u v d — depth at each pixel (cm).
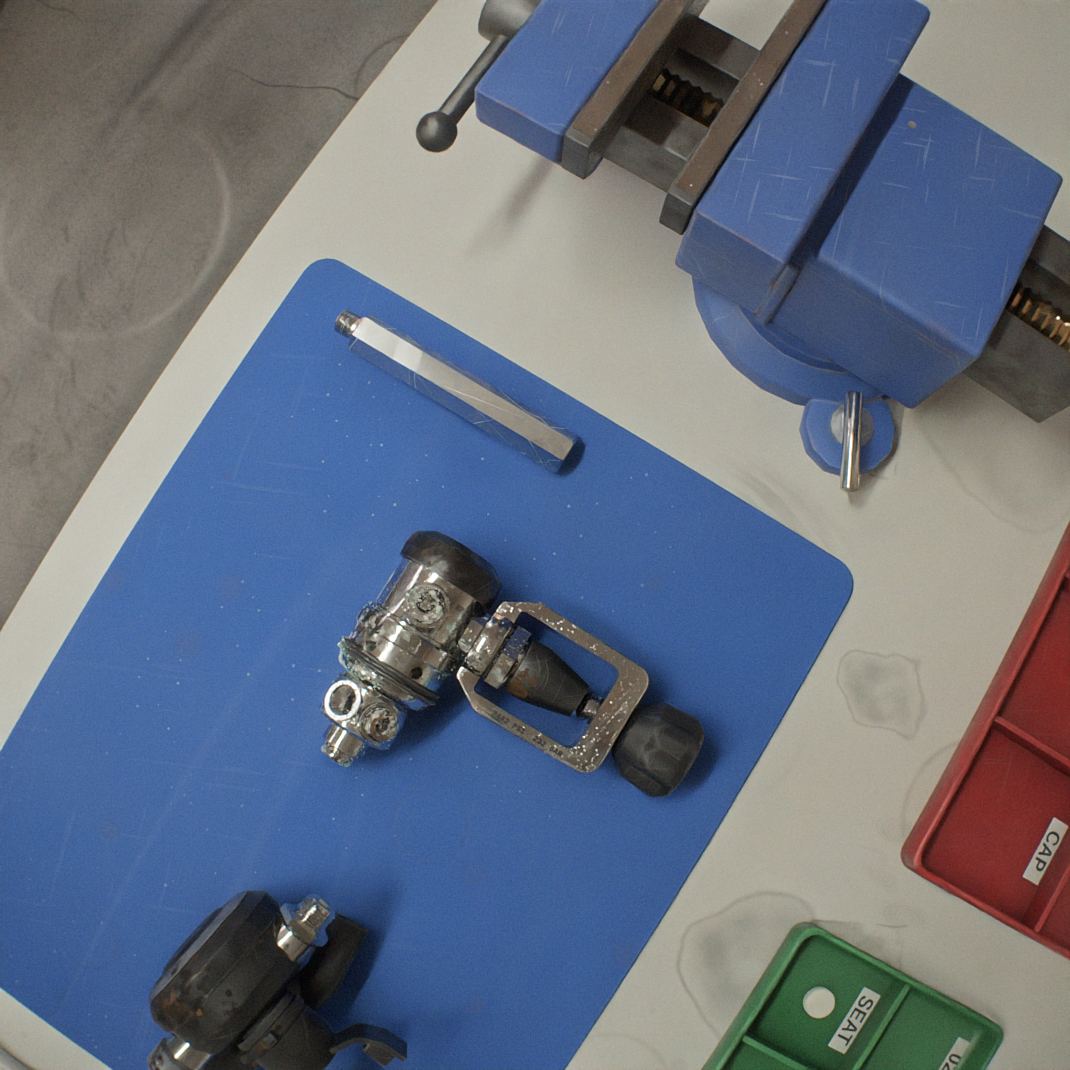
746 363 48.8
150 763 46.3
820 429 48.4
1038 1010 45.8
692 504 48.7
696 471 49.3
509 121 39.0
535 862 46.1
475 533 48.3
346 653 43.9
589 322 50.2
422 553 44.0
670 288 50.6
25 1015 44.5
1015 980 46.0
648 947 46.0
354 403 49.0
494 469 48.7
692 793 46.8
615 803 46.6
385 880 45.8
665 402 49.7
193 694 46.8
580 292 50.4
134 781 46.1
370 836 46.1
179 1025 38.9
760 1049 43.5
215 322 49.7
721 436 49.6
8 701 46.7
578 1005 45.2
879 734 47.7
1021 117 52.8
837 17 39.2
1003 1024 45.7
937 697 48.0
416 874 45.9
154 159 148.5
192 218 147.2
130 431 48.8
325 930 44.0
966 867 46.4
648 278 50.6
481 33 44.3
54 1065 44.1
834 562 48.5
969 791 47.0
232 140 149.2
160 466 48.6
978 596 48.8
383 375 49.3
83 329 144.3
